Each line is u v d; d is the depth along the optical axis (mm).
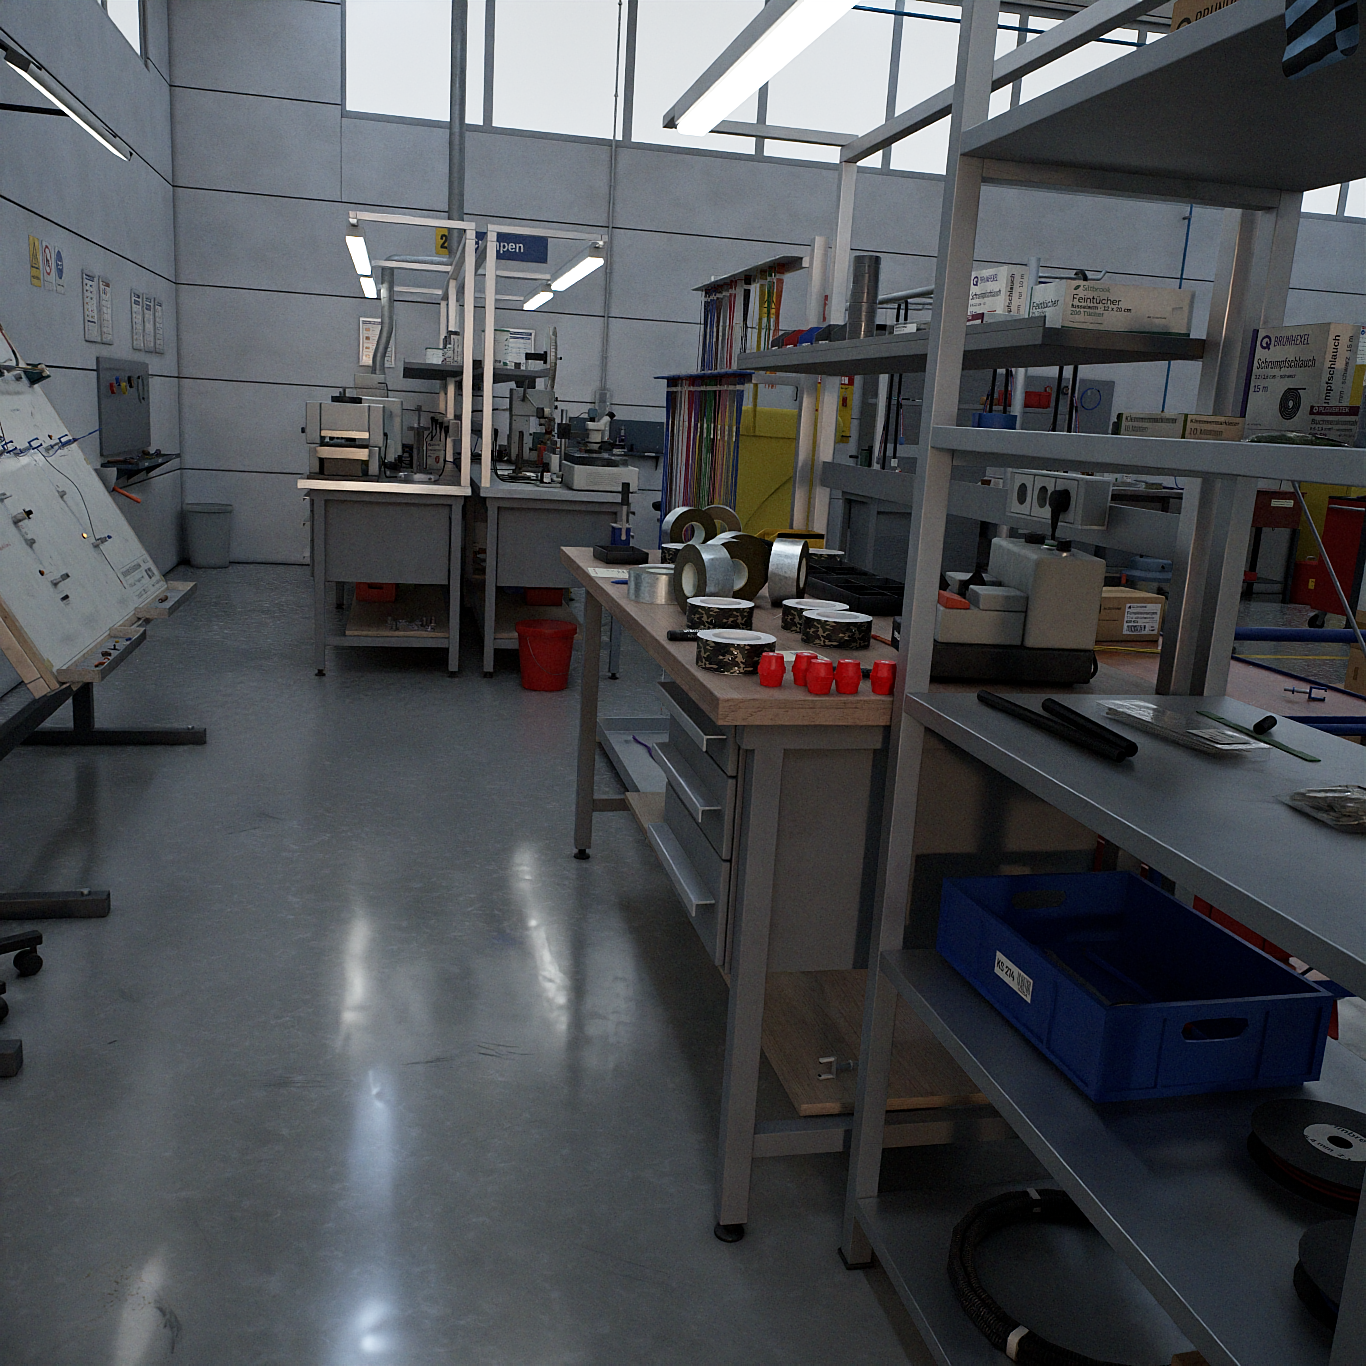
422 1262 1860
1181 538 1856
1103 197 9911
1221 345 1774
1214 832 1177
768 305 3705
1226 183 1648
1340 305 10517
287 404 8935
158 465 7700
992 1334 1594
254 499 9027
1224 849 1129
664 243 9245
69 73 5854
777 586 2522
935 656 1879
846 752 1860
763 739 1776
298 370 8902
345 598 7808
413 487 5512
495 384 9208
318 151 8626
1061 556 1869
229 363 8797
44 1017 2505
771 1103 2345
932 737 1831
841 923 1921
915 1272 1721
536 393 7881
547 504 5690
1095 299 1850
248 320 8763
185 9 8278
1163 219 10024
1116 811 1224
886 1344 1751
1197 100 1257
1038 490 2192
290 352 8865
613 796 3549
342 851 3501
